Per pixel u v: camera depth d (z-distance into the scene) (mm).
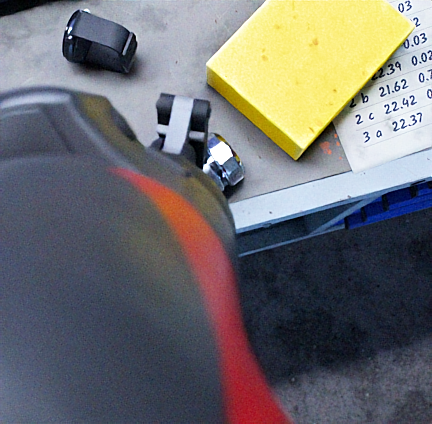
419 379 1429
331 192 583
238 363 103
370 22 552
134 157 185
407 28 552
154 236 108
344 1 555
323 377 1425
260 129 591
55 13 604
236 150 587
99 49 596
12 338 69
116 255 92
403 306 1453
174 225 137
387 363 1433
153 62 598
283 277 1457
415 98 598
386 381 1427
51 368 69
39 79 594
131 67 597
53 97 173
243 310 1444
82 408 68
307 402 1416
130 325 80
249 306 1446
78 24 537
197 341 88
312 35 550
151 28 603
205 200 200
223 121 591
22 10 603
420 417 1417
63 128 174
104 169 133
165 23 604
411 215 1486
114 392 71
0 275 76
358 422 1412
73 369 70
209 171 536
